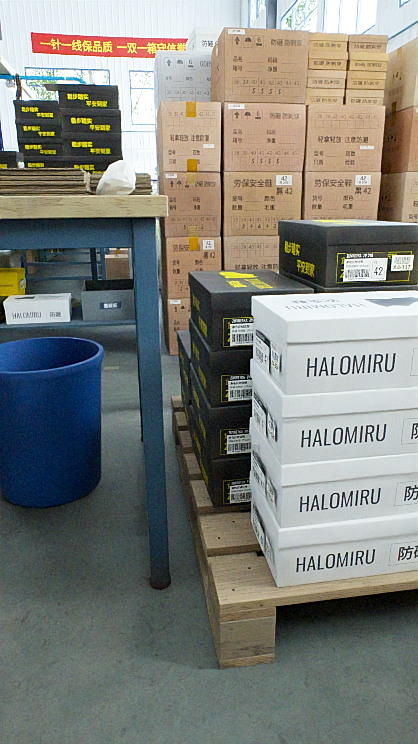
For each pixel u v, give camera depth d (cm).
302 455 83.4
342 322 76.9
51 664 92.8
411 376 82.3
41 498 138.9
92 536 128.4
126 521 134.3
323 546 89.3
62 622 102.1
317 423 82.0
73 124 284.6
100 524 133.1
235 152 252.6
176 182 253.0
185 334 166.2
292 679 89.5
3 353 151.0
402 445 85.9
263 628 90.1
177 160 249.8
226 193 258.0
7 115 1625.1
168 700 85.9
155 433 99.5
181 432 152.0
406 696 86.3
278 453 84.1
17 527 132.2
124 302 280.6
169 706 84.9
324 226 100.5
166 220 257.7
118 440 180.1
